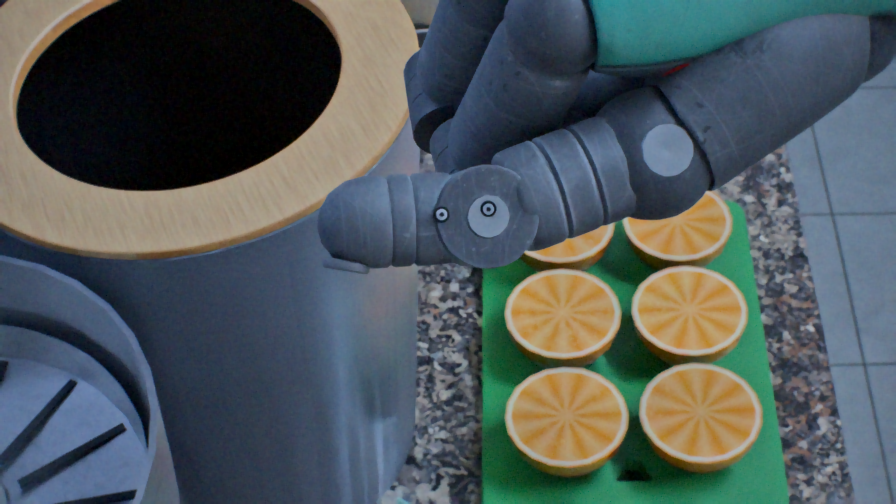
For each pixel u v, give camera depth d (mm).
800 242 1044
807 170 2351
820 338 984
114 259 661
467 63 359
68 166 877
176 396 749
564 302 957
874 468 1958
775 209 1068
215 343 714
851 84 332
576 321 945
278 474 822
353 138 698
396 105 712
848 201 2299
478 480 923
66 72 847
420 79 374
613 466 910
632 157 324
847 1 321
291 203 671
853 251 2227
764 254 1038
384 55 739
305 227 676
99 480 652
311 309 724
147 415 665
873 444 1984
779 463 904
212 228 663
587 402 901
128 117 894
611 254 1031
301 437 802
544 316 949
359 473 870
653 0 312
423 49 371
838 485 904
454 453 938
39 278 663
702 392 901
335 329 749
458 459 935
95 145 888
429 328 1010
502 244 322
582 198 324
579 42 316
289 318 719
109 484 650
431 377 981
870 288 2174
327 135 701
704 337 930
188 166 938
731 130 324
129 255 657
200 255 660
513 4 320
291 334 729
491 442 928
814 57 321
